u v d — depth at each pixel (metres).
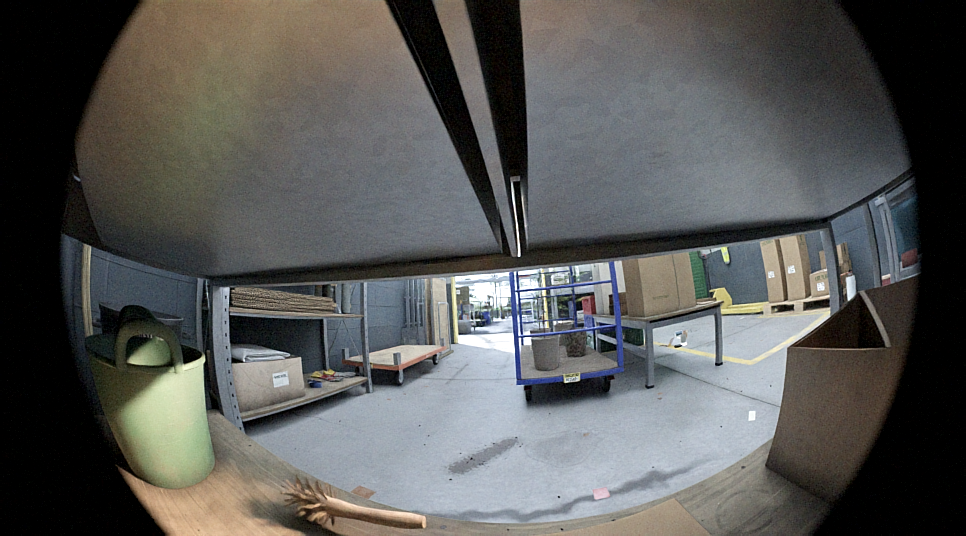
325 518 0.167
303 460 0.520
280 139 0.085
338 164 0.117
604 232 0.285
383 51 0.059
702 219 0.246
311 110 0.076
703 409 0.683
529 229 0.258
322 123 0.085
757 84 0.051
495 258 0.336
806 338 0.148
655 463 0.485
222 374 0.395
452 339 4.354
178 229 0.131
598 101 0.088
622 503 0.361
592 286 3.702
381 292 2.647
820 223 0.231
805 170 0.096
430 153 0.121
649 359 1.179
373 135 0.101
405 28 0.057
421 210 0.192
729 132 0.090
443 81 0.102
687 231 0.300
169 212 0.097
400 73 0.070
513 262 0.329
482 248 0.324
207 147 0.066
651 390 1.101
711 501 0.125
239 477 0.153
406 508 0.415
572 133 0.110
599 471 0.542
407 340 2.930
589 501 0.409
